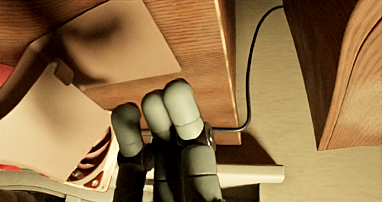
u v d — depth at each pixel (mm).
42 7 165
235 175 343
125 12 162
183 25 173
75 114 174
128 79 238
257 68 500
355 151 334
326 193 314
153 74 225
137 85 255
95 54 208
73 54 211
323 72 172
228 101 261
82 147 190
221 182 388
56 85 153
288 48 508
